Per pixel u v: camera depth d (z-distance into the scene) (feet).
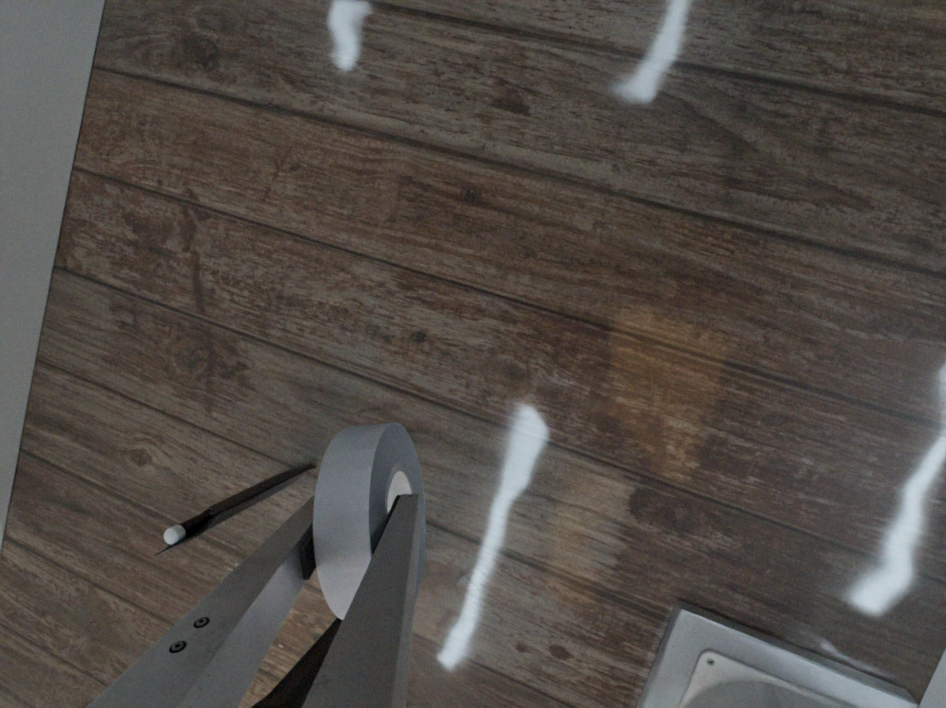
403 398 1.466
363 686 0.346
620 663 1.362
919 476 1.176
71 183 1.705
